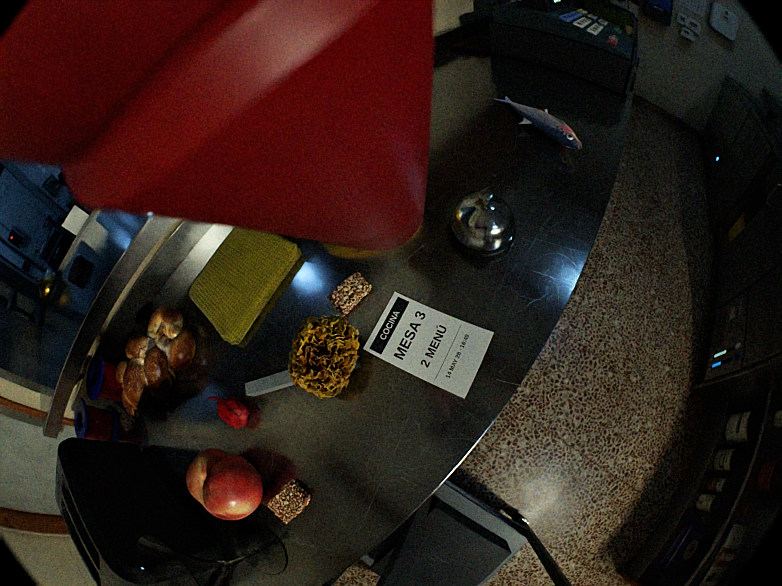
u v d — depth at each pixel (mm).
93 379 322
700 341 787
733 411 460
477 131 441
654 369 847
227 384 335
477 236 301
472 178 391
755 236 464
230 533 236
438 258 345
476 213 297
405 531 333
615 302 1040
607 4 765
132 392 299
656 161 1297
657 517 516
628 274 1071
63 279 383
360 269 365
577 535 645
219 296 386
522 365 265
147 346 338
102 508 134
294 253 386
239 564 211
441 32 638
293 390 312
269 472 271
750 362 362
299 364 261
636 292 1022
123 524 139
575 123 406
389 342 310
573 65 464
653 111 1535
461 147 428
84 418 280
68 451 160
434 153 435
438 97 523
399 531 700
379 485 244
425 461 246
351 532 223
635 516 576
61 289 363
